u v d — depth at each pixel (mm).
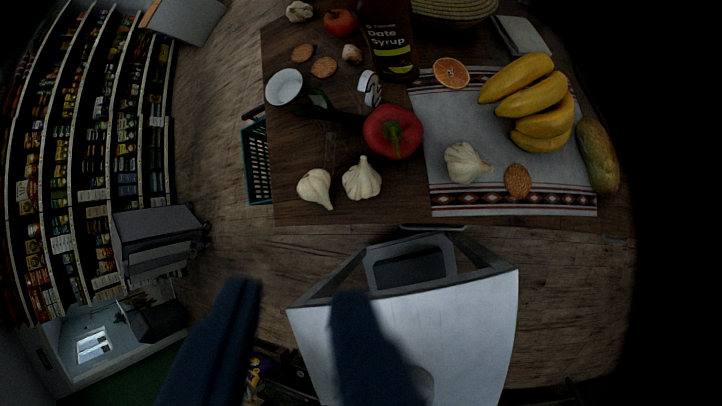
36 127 586
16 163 588
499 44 89
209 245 1898
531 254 579
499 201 190
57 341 1914
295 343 1598
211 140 1622
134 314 3508
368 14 100
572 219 105
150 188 1834
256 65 1192
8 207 538
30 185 723
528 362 585
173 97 1887
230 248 1757
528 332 602
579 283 346
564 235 416
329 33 244
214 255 1915
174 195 2098
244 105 1344
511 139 151
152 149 1757
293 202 383
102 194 1371
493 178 188
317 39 261
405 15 88
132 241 1205
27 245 767
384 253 935
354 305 53
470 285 241
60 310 1006
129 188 1618
